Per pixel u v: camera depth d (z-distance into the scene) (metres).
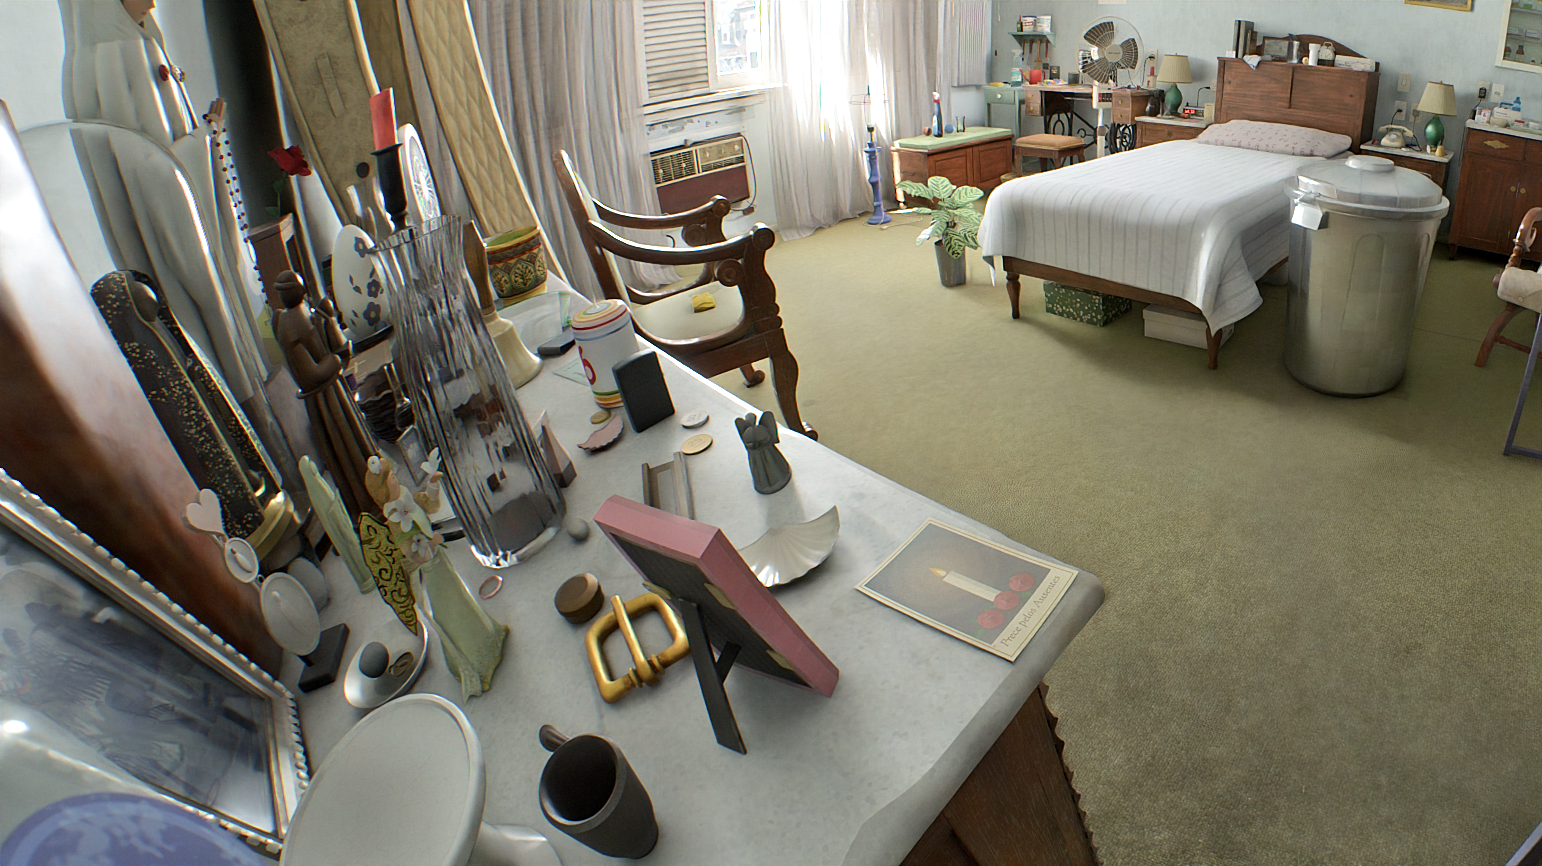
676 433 0.349
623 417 0.347
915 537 0.318
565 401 0.341
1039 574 0.313
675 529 0.158
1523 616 1.323
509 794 0.100
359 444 0.140
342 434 0.123
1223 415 1.974
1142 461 1.712
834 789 0.182
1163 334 2.398
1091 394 1.993
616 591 0.221
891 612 0.270
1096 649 1.135
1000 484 1.536
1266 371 2.268
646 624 0.213
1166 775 0.918
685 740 0.173
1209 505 1.580
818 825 0.167
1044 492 1.536
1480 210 3.582
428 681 0.108
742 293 1.274
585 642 0.181
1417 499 1.688
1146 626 1.207
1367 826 0.870
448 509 0.198
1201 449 1.797
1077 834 0.393
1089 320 2.457
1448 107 3.569
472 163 0.827
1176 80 3.958
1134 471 1.667
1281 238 2.527
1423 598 1.359
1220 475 1.698
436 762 0.059
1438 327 2.802
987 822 0.279
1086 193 2.132
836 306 2.346
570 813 0.101
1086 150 4.628
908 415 1.742
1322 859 0.813
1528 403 2.242
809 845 0.158
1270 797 0.905
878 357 2.022
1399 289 1.993
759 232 1.266
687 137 2.436
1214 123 3.880
